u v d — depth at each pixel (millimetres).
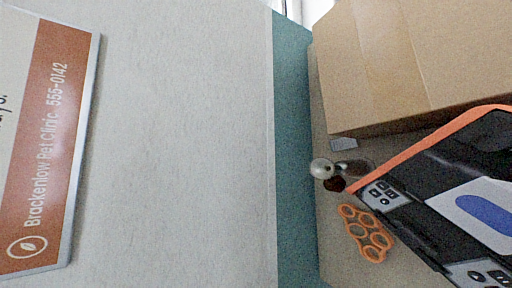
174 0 287
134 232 220
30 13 192
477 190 110
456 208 117
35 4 200
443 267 140
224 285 269
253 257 300
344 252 313
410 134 245
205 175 276
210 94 298
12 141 173
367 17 212
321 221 359
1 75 175
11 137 173
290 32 428
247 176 314
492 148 109
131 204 222
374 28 204
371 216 269
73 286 187
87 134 207
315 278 366
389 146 265
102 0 235
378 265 267
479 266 123
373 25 205
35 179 177
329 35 259
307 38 461
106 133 219
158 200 238
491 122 109
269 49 382
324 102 258
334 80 246
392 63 186
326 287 379
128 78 239
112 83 228
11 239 165
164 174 246
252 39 362
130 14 250
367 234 276
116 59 234
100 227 204
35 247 172
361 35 217
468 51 141
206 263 259
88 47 214
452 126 139
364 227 281
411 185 144
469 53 140
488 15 133
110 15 237
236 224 292
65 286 184
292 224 353
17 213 169
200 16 307
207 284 256
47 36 196
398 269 245
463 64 142
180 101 270
